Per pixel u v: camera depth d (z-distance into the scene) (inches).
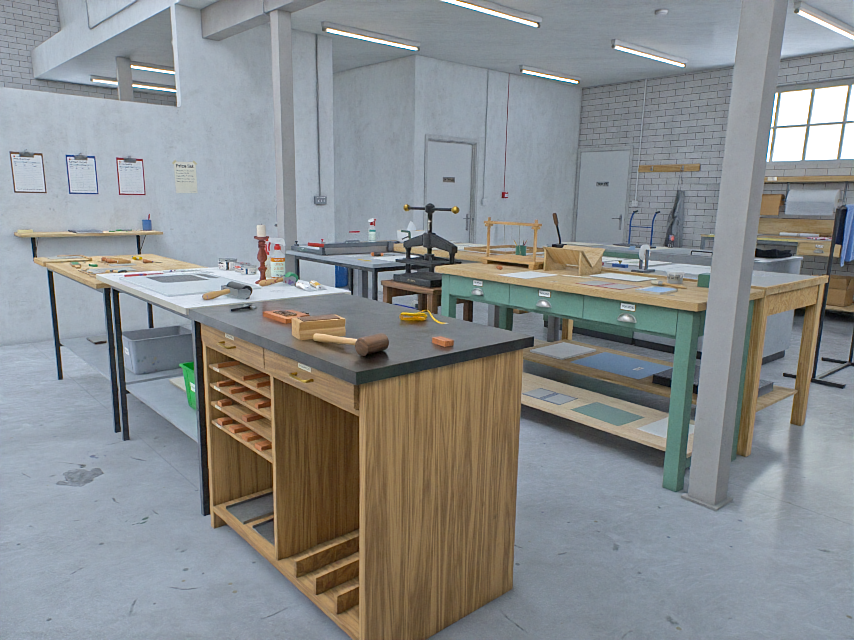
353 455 92.38
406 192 325.72
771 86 100.48
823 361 215.72
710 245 346.81
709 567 94.46
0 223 211.13
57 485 116.65
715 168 340.36
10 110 208.29
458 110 332.36
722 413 109.07
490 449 80.23
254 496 104.75
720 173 338.72
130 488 115.69
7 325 216.83
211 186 253.93
